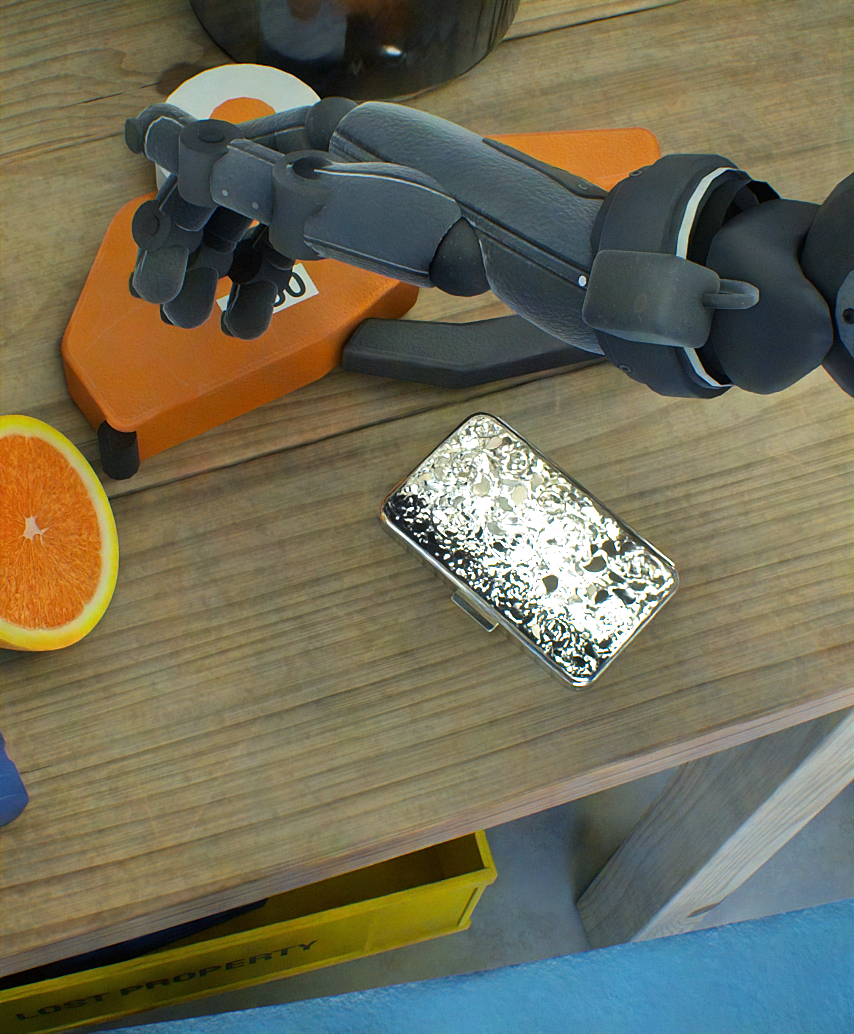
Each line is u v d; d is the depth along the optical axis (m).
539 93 0.792
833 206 0.481
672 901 1.261
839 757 0.976
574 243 0.519
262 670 0.687
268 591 0.698
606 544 0.704
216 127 0.561
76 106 0.773
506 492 0.709
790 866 1.555
